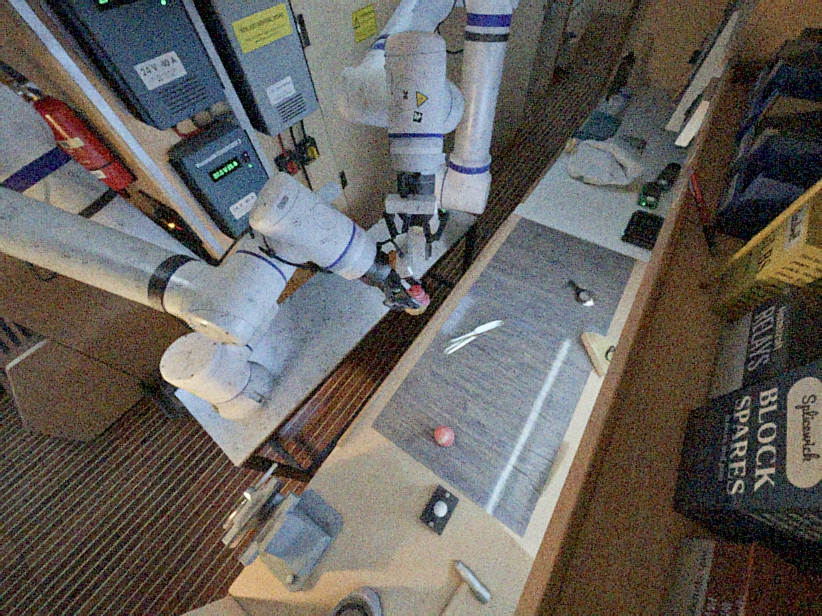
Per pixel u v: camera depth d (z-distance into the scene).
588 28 4.829
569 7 3.082
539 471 0.798
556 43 3.338
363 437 0.864
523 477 0.792
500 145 3.056
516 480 0.789
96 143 0.881
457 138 1.130
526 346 0.987
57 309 1.377
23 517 1.588
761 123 0.532
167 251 0.512
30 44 0.709
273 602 0.686
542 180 1.438
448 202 1.279
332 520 0.744
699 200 0.453
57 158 0.615
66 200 0.627
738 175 0.471
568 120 3.408
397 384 0.942
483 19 0.875
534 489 0.777
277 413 1.029
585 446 0.309
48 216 0.479
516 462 0.811
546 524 0.740
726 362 0.339
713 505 0.245
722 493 0.242
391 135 0.543
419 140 0.527
